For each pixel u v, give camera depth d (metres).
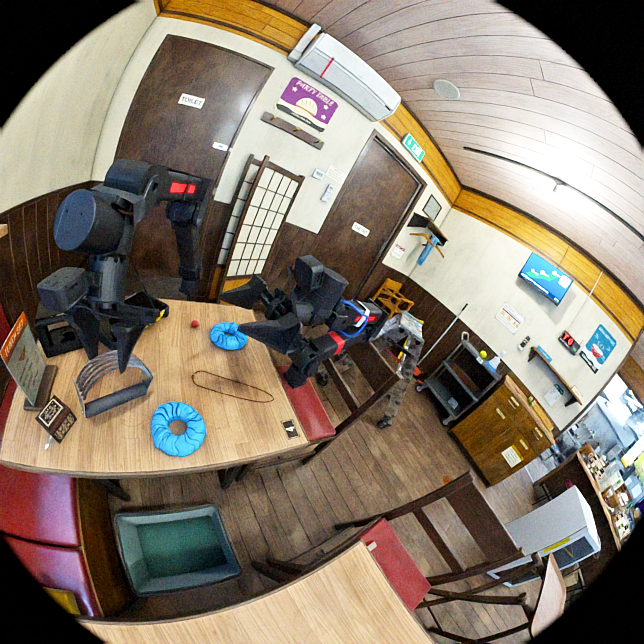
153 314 0.208
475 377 2.021
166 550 0.403
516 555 0.212
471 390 1.798
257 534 0.657
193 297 1.649
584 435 2.450
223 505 0.705
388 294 2.706
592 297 0.914
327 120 1.098
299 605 0.159
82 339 0.177
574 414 0.998
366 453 1.300
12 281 0.246
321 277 0.330
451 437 1.827
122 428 0.268
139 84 0.401
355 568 0.241
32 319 0.411
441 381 2.323
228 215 1.315
